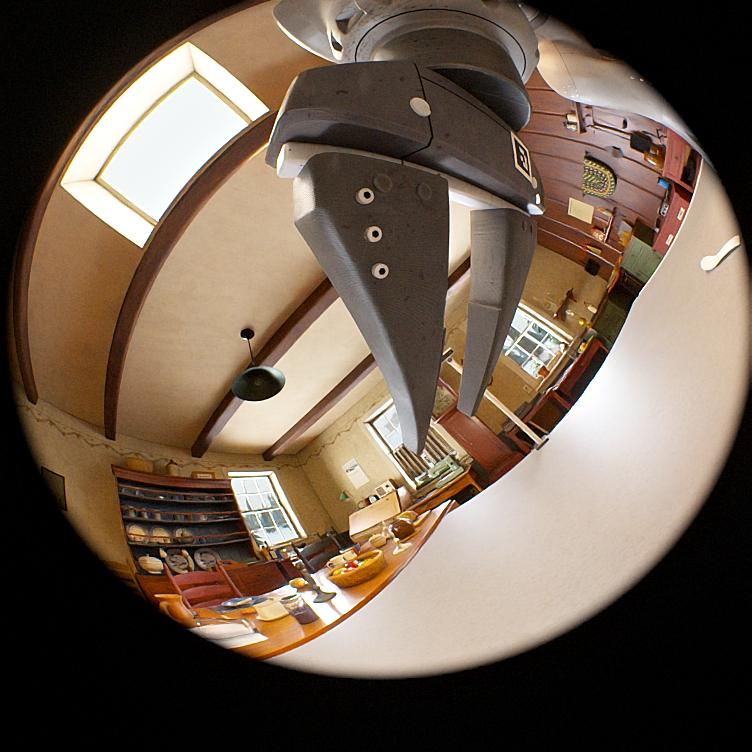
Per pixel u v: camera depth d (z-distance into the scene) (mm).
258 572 835
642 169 571
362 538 1828
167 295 1043
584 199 1576
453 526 449
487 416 2417
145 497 746
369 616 109
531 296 2763
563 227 2248
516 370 2466
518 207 83
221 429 1878
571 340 2256
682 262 154
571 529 111
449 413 2428
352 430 3220
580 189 1516
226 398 1812
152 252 755
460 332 3110
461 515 510
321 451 3288
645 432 125
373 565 433
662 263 295
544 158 1573
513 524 242
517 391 2363
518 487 405
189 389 1528
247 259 1292
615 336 1608
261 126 698
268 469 2696
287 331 1710
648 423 130
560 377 2047
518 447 2040
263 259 1363
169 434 1584
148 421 1328
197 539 893
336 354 2424
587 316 2194
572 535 99
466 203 71
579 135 922
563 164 1428
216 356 1555
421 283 52
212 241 1070
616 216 1316
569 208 1893
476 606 69
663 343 188
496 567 139
